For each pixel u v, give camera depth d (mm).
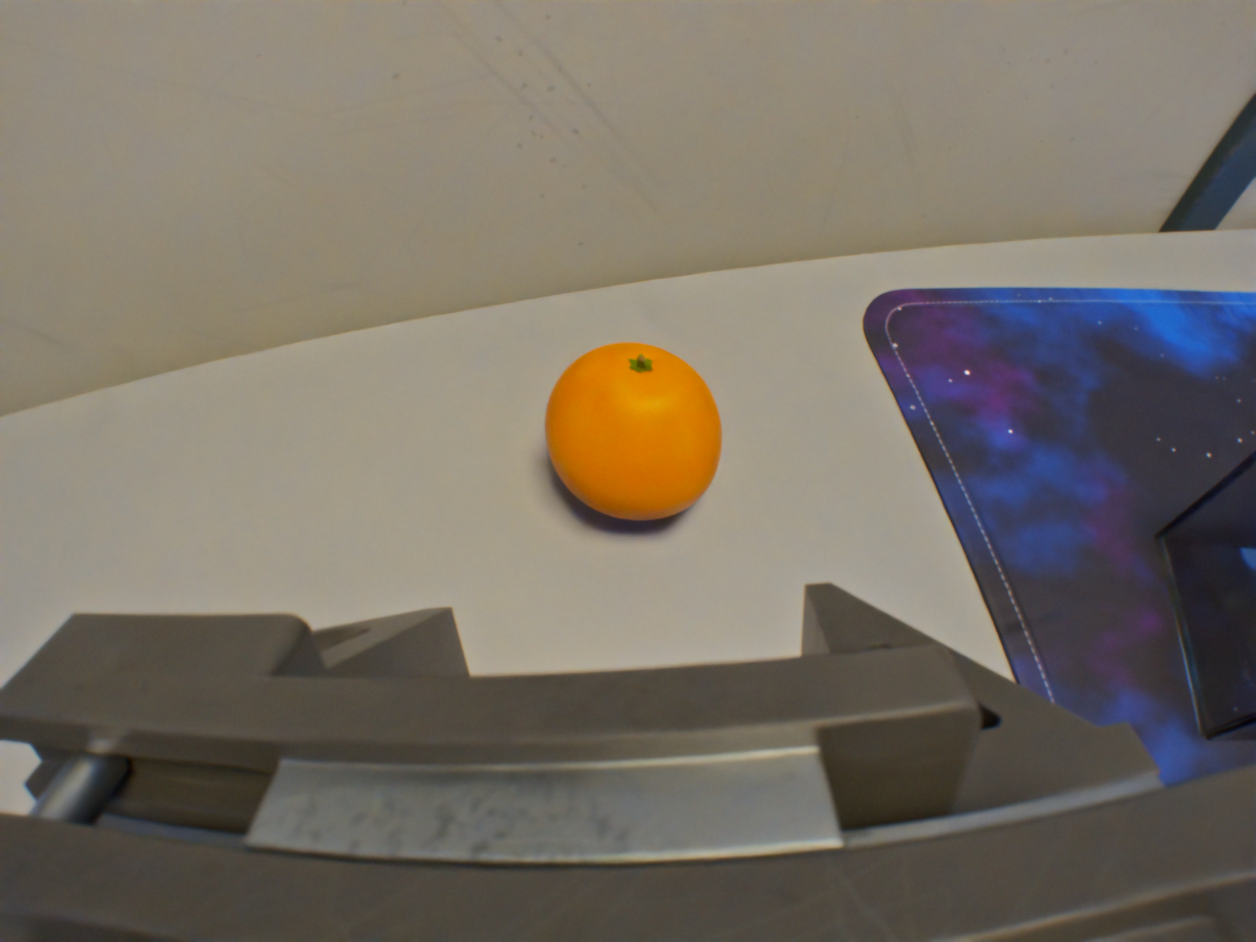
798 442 230
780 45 268
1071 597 202
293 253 285
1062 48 296
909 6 263
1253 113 356
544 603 193
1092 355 266
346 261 298
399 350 242
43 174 210
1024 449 234
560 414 182
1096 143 360
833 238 376
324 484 209
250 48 206
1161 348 275
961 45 285
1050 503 221
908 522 216
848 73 287
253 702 50
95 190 224
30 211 218
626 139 289
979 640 194
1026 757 67
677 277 272
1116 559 210
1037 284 292
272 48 210
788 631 193
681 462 176
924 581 204
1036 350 264
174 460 210
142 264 260
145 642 58
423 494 210
